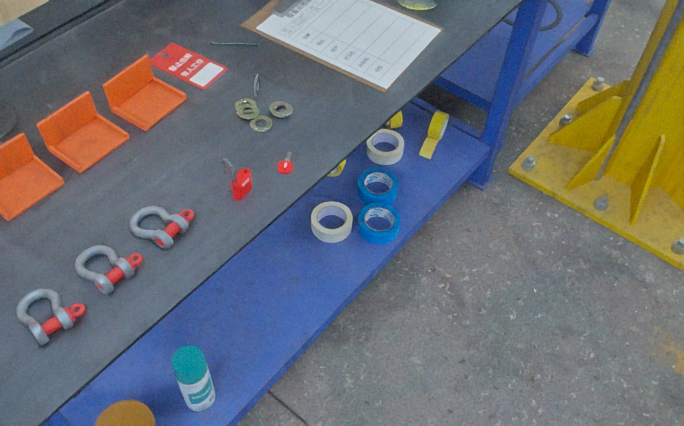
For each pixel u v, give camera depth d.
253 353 1.525
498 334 1.784
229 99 1.151
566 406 1.666
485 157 1.988
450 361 1.729
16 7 1.096
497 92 1.828
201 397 1.382
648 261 1.957
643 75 1.868
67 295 0.896
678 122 1.874
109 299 0.895
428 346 1.752
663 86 1.816
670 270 1.940
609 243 1.992
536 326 1.805
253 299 1.613
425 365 1.718
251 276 1.654
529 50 1.719
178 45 1.235
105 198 1.003
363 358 1.723
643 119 1.922
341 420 1.619
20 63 1.186
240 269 1.666
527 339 1.779
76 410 1.426
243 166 1.055
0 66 1.241
